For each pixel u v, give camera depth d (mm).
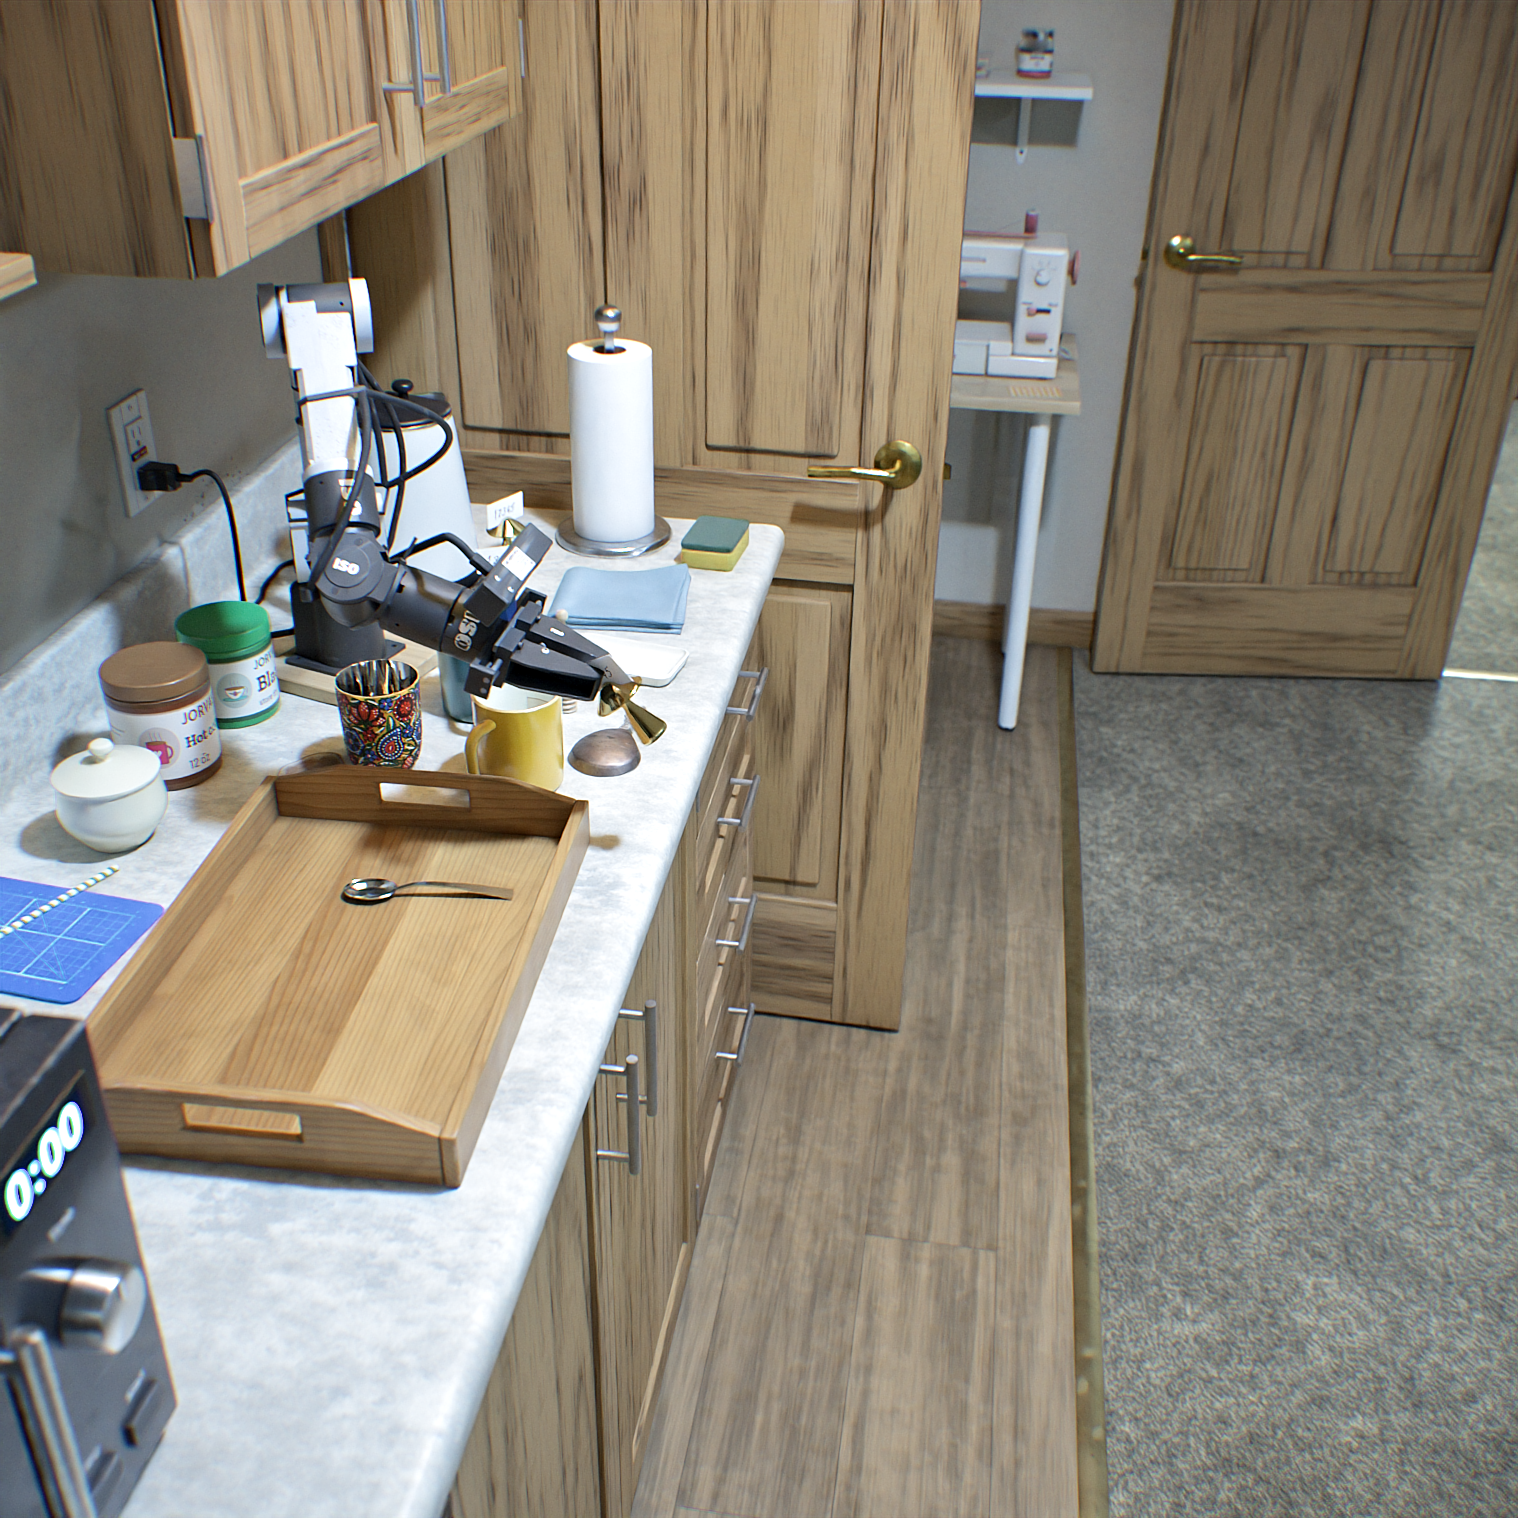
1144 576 3588
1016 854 3065
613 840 1421
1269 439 3431
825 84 1922
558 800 1388
